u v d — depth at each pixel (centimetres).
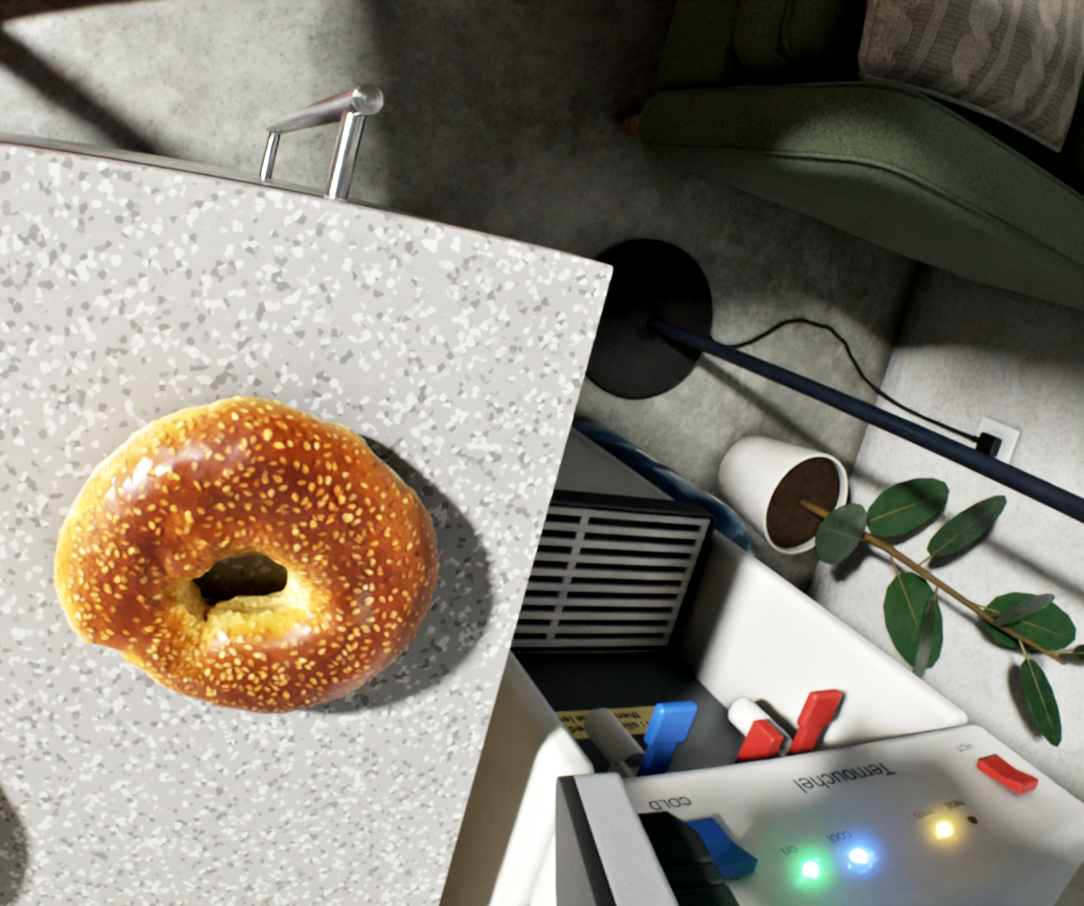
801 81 81.6
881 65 72.7
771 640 63.3
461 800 30.3
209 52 91.3
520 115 110.6
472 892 40.7
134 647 20.6
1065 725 115.1
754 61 82.0
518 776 37.5
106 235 18.7
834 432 157.5
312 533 20.7
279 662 21.9
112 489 19.1
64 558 19.4
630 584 69.5
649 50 114.4
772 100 77.9
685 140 92.1
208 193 19.4
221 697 21.9
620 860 6.9
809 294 142.7
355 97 27.5
